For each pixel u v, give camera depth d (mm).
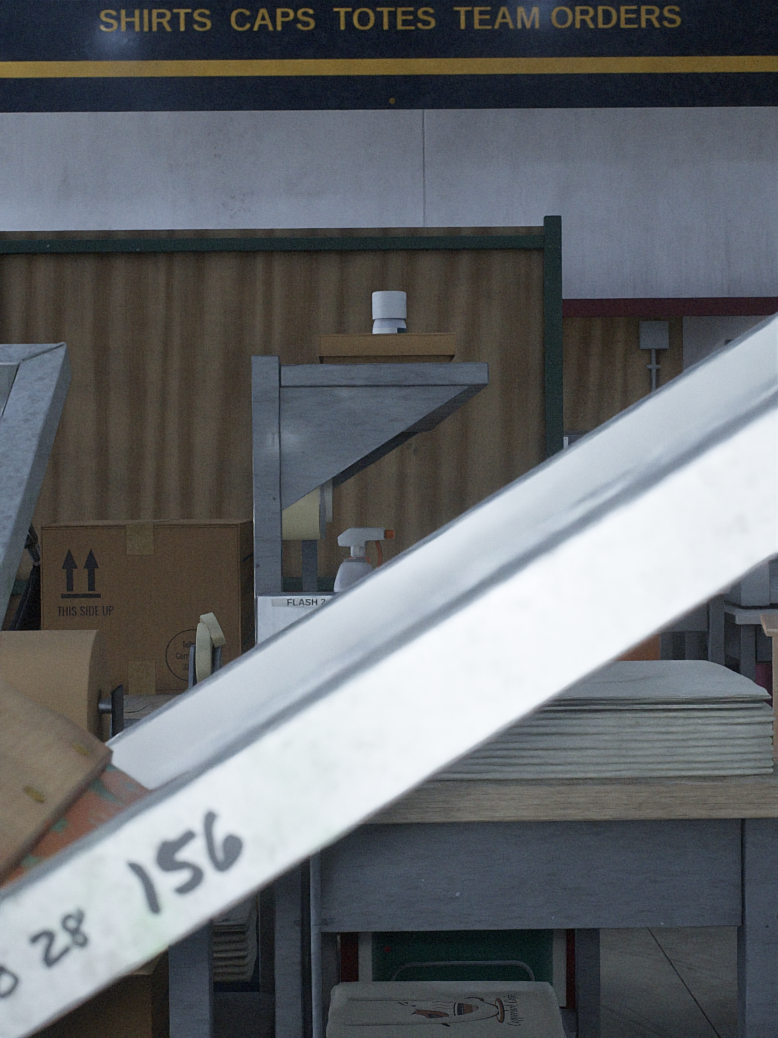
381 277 4088
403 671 505
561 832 1914
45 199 6323
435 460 4097
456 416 4096
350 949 3586
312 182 6337
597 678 2077
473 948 3591
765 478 506
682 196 6358
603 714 1911
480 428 4097
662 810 1888
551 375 4068
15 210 6322
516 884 1914
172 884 505
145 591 3086
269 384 1874
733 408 975
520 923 1915
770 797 1890
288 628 977
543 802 1886
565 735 1914
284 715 518
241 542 3127
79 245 4051
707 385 975
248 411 4088
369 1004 3223
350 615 974
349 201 6340
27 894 504
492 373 4096
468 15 6132
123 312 4080
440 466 4097
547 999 3240
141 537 3083
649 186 6356
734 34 6147
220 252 4081
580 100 6143
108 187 6326
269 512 1876
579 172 6351
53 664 1860
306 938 1704
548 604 505
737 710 1919
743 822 1911
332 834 506
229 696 973
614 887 1916
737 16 6147
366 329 4090
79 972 505
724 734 1916
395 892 1912
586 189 6353
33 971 505
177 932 505
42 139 6319
